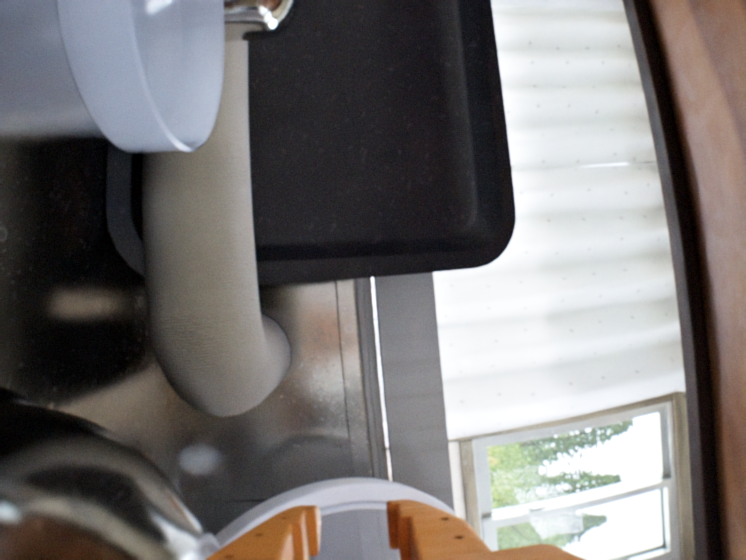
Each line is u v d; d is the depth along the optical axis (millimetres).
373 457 370
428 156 385
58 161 200
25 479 101
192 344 209
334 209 338
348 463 311
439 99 401
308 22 351
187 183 222
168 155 223
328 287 334
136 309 273
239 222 236
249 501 295
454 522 88
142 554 107
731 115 352
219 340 214
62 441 119
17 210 168
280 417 311
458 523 88
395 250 342
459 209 392
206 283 216
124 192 251
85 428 134
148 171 226
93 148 235
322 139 342
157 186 221
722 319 370
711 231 384
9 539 89
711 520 359
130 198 252
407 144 377
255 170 313
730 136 355
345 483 259
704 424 376
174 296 211
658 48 442
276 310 326
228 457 300
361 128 359
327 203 336
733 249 357
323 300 332
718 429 368
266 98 325
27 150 177
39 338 175
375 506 265
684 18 396
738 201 350
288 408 313
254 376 232
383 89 375
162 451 277
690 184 410
